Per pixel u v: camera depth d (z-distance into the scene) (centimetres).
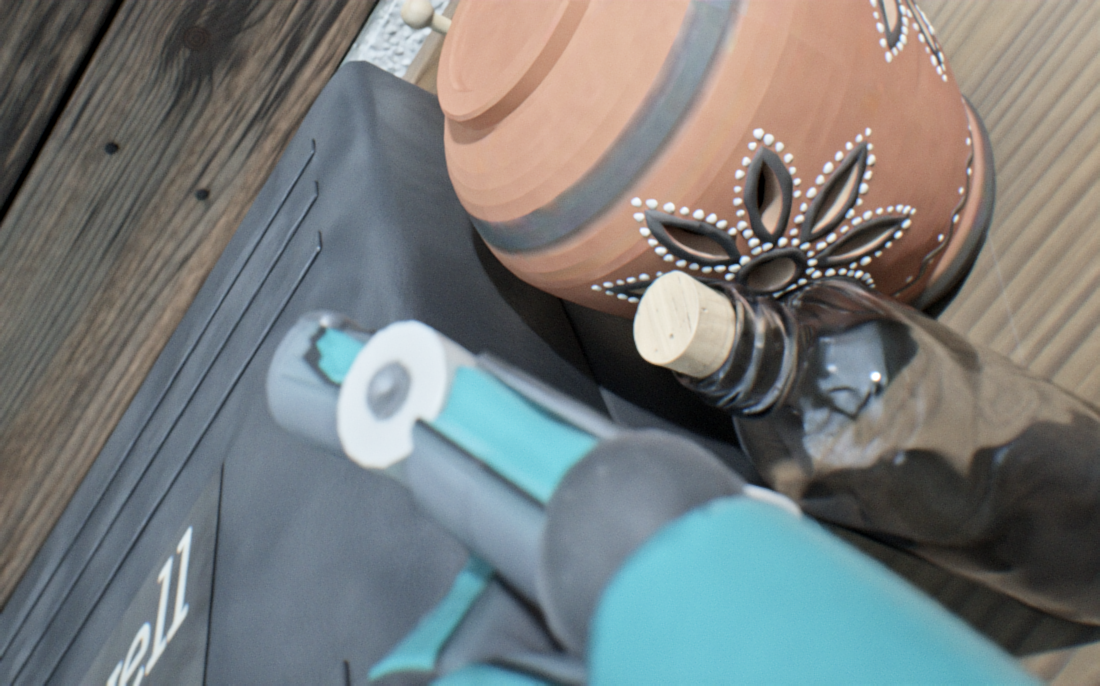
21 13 47.5
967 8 26.4
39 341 53.9
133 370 55.6
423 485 6.9
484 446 6.7
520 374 7.4
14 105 49.0
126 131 50.5
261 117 51.5
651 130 17.7
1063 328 20.3
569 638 5.6
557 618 5.7
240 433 25.8
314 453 21.0
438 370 7.3
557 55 19.1
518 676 5.4
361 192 26.4
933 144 19.8
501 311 23.0
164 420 32.8
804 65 17.7
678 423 23.0
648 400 23.2
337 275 25.0
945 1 27.2
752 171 17.6
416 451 7.0
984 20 25.7
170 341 38.4
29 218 51.3
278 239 31.0
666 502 5.6
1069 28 23.5
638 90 17.8
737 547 5.1
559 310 24.8
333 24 50.4
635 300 19.7
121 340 54.8
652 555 5.2
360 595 16.5
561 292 20.6
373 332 8.7
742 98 17.4
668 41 17.8
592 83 18.3
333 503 19.0
